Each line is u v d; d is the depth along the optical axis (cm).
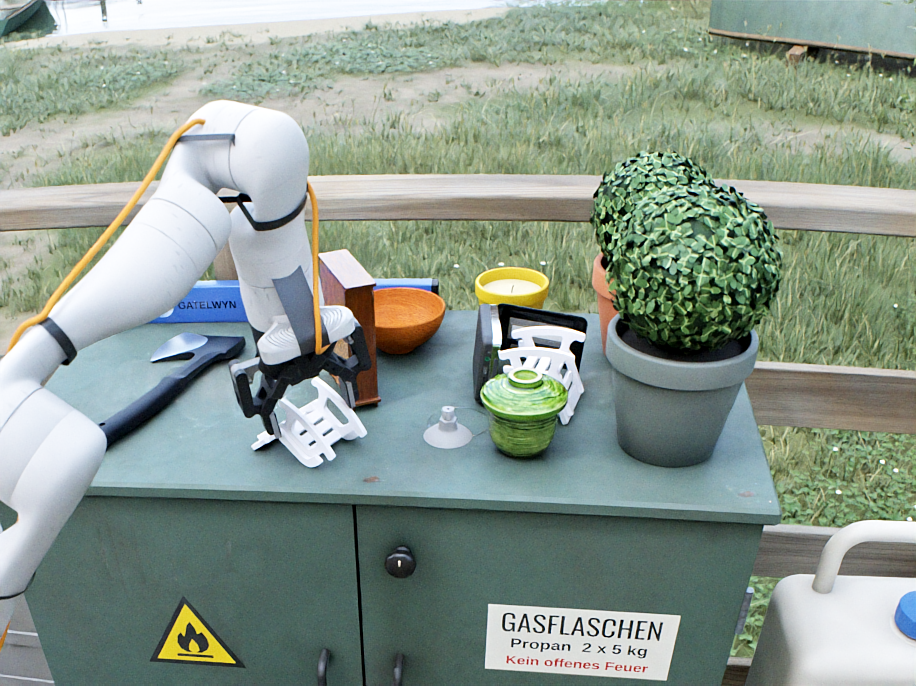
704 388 95.6
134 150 619.8
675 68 708.2
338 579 115.8
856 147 554.2
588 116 611.9
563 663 118.4
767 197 118.1
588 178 125.7
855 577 129.5
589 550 106.8
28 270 491.0
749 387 137.3
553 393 102.6
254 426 117.0
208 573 118.6
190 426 118.3
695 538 103.2
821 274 414.2
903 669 118.8
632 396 100.6
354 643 122.2
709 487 101.8
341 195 126.6
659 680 117.5
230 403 121.5
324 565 114.7
